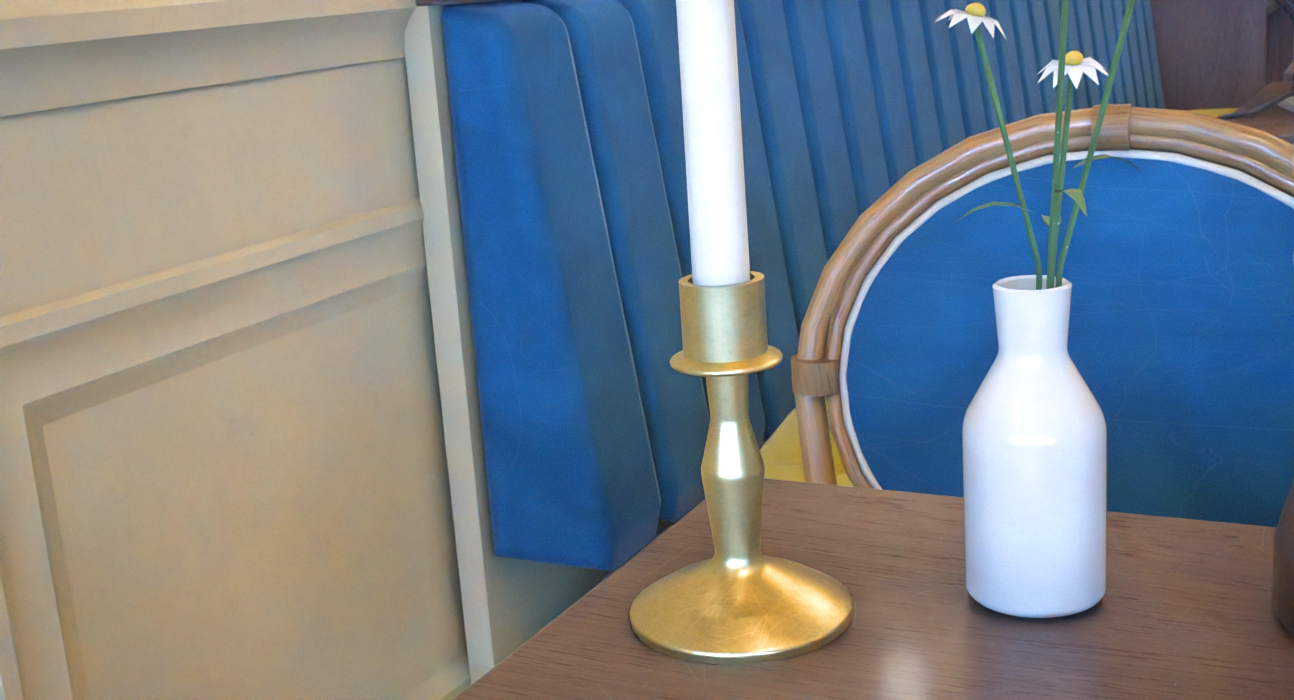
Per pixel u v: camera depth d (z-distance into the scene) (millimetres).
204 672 1112
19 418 945
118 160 1012
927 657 535
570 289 1293
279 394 1173
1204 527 632
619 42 1407
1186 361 912
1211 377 907
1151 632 541
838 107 1876
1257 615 548
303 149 1177
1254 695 491
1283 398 893
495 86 1252
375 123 1256
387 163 1273
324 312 1213
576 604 601
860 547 638
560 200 1292
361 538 1272
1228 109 3709
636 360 1401
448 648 1393
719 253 538
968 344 964
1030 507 544
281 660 1188
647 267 1415
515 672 546
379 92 1259
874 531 654
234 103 1108
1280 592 532
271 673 1178
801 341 1020
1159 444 921
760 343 547
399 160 1287
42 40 926
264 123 1137
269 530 1169
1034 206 948
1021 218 951
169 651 1080
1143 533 630
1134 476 929
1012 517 547
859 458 1011
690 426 1461
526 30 1271
